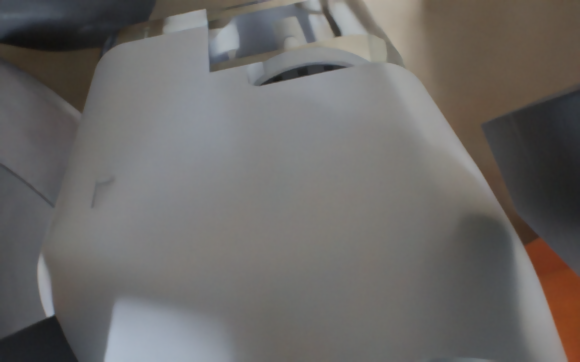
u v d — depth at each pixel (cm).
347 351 6.7
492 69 19.2
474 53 19.3
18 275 33.8
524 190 7.9
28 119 21.1
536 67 18.5
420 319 6.9
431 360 6.5
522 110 6.9
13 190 31.8
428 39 19.8
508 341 6.8
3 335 36.3
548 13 18.0
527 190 7.8
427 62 20.0
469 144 20.2
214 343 7.5
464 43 19.3
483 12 18.8
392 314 7.0
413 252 7.6
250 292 7.5
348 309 7.1
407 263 7.5
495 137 8.0
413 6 19.7
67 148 20.6
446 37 19.5
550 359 7.0
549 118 6.4
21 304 34.5
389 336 6.8
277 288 7.5
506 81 19.1
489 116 19.6
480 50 19.1
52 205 21.8
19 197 31.7
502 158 8.1
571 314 13.8
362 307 7.1
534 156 7.2
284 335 7.1
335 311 7.1
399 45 20.3
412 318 6.9
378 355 6.6
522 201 8.1
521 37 18.5
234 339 7.3
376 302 7.1
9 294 34.8
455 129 20.3
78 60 27.2
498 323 7.0
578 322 13.6
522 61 18.7
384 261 7.6
